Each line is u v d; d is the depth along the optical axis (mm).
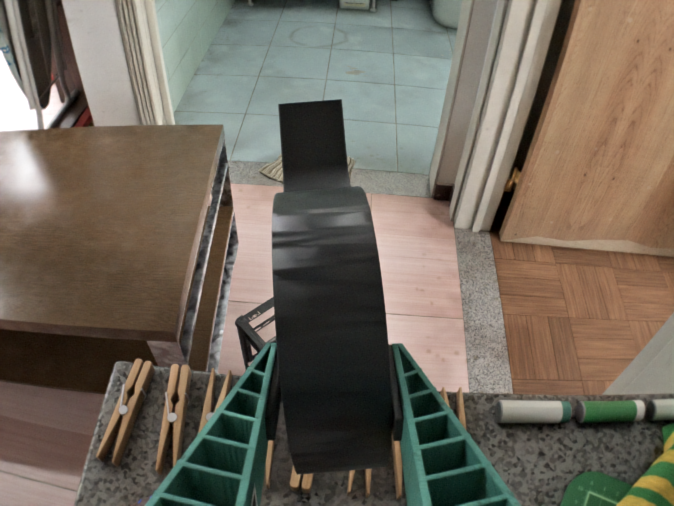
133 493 281
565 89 1215
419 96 2198
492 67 1276
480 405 327
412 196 1780
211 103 2118
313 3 2833
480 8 1258
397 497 283
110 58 1439
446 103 1572
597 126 1284
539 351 1387
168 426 301
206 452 109
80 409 1227
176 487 96
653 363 491
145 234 1031
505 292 1521
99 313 902
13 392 1238
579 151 1352
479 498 100
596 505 277
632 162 1355
